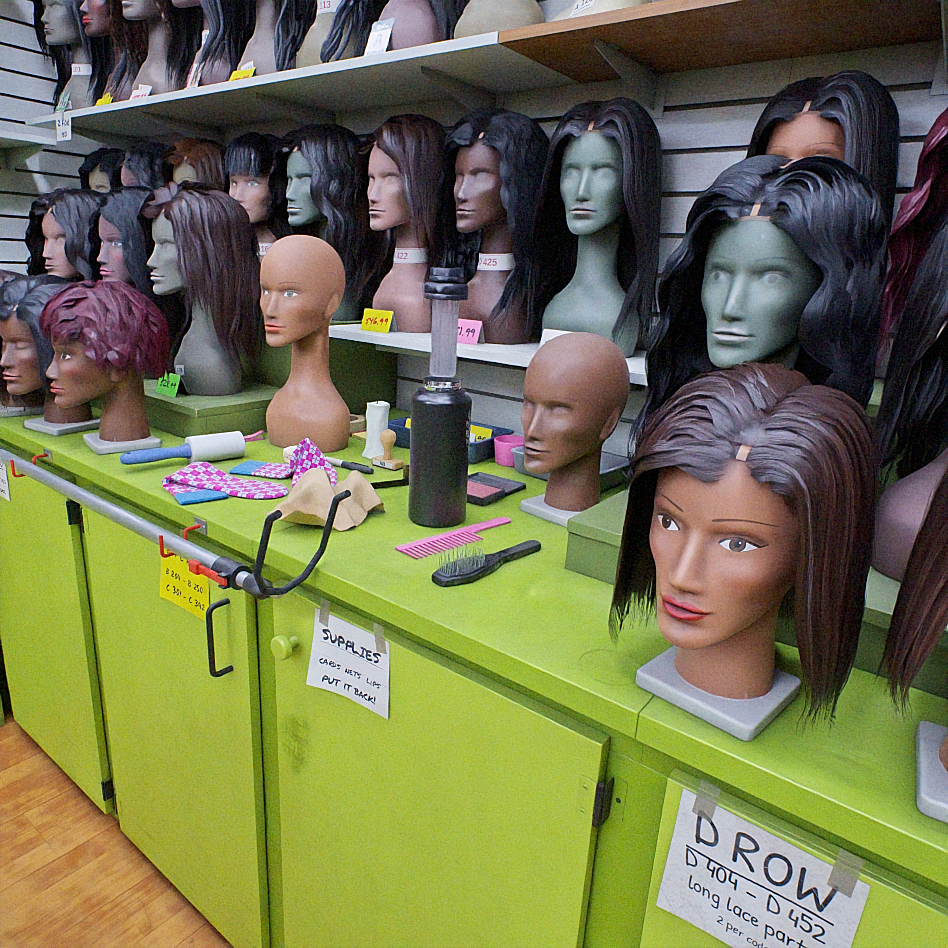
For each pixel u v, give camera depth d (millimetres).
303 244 1322
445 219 1457
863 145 949
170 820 1380
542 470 1051
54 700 1666
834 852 570
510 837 790
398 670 852
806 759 592
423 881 907
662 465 557
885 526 783
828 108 954
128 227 1581
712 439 545
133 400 1372
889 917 544
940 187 970
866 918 555
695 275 863
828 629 542
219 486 1154
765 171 770
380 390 1840
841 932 569
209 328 1563
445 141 1369
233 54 1805
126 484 1191
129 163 2004
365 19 1508
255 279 1557
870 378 815
